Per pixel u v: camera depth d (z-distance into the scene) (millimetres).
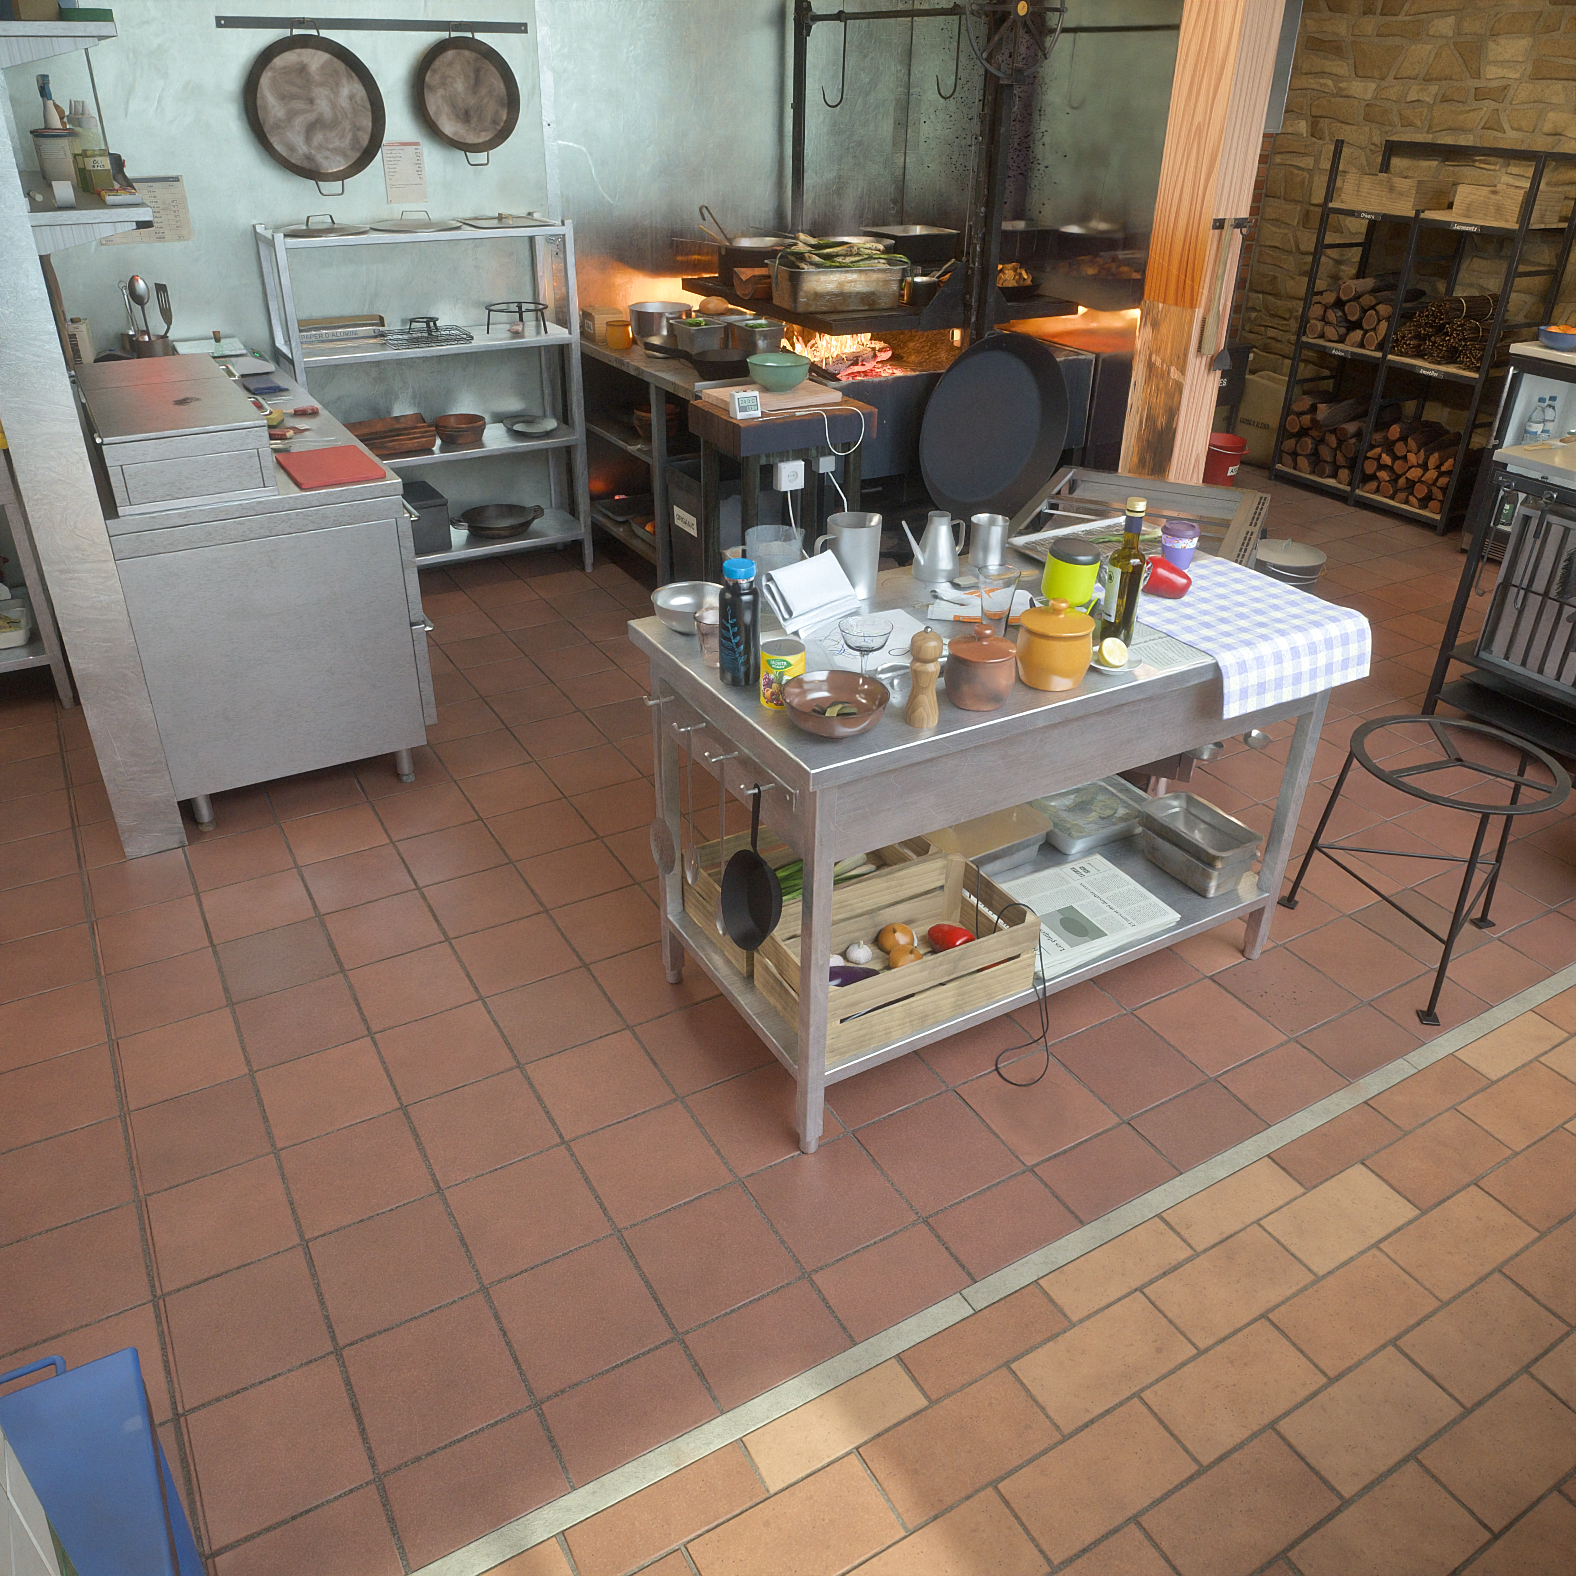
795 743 2029
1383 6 5837
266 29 4112
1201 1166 2412
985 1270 2195
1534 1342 2075
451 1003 2802
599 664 4406
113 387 3303
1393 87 5899
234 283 4399
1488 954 3014
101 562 2936
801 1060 2321
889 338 5581
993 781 2222
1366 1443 1916
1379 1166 2417
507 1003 2806
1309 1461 1891
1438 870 3335
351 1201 2306
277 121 4193
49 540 2858
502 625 4701
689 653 2335
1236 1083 2614
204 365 3553
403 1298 2125
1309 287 6097
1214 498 4169
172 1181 2337
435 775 3701
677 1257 2210
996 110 4104
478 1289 2147
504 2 4437
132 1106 2504
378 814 3504
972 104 5047
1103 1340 2074
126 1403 1284
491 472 5186
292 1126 2467
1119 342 4686
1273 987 2894
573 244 4578
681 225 5130
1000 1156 2430
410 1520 1794
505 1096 2550
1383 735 4025
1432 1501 1835
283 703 3325
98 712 3081
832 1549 1769
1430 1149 2456
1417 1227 2287
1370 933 3083
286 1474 1848
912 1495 1840
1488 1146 2464
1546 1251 2240
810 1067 2306
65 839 3364
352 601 3299
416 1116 2497
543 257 4860
